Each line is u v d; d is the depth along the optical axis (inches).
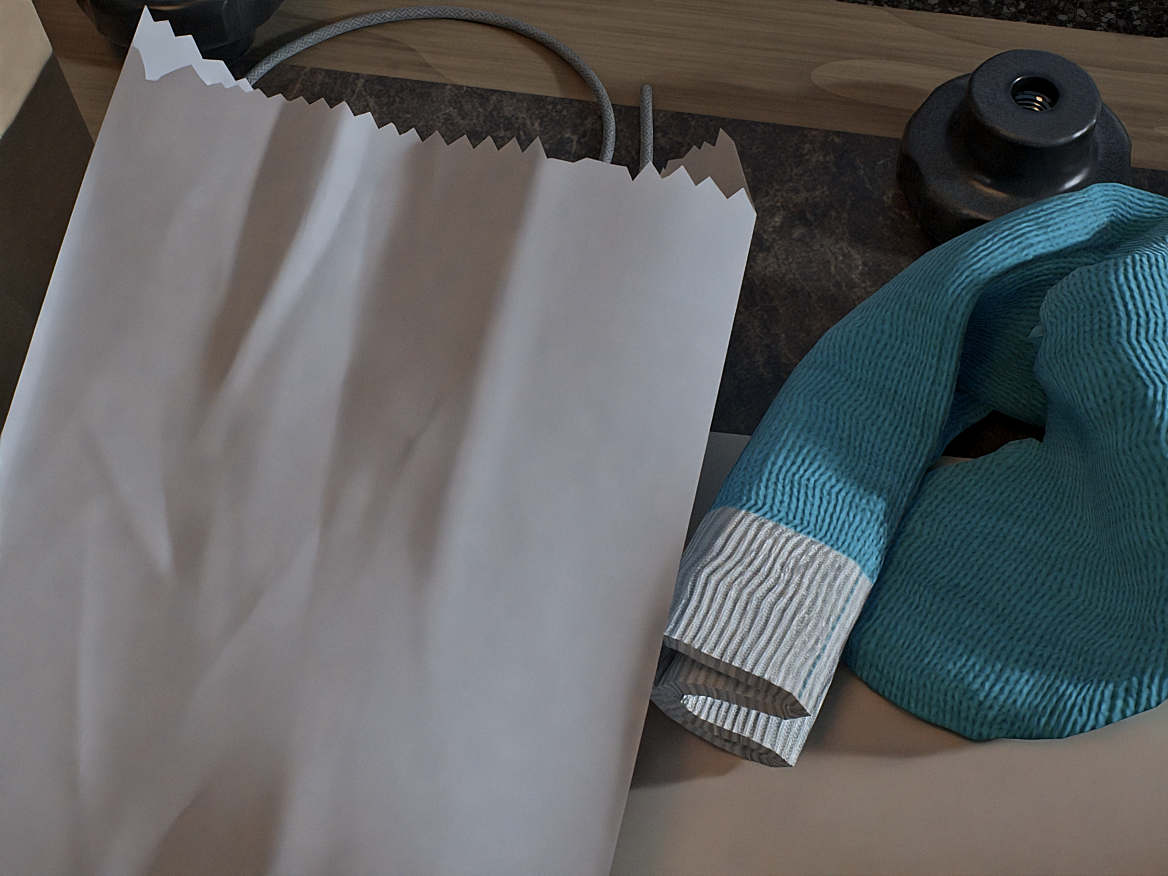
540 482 13.93
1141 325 14.91
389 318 14.51
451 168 14.83
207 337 14.65
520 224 14.44
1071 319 15.23
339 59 20.69
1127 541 14.53
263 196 14.88
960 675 14.45
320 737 13.47
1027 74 18.34
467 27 20.95
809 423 15.73
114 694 13.90
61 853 13.57
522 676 13.61
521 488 13.92
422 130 20.00
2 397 15.71
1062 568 14.98
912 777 14.34
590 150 19.79
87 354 14.72
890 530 15.19
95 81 20.54
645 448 13.97
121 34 19.35
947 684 14.42
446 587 13.77
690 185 14.40
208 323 14.67
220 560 14.10
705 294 14.24
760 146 19.79
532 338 14.18
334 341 14.53
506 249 14.40
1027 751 14.25
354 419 14.29
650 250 14.27
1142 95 20.19
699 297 14.23
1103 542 14.97
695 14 21.01
